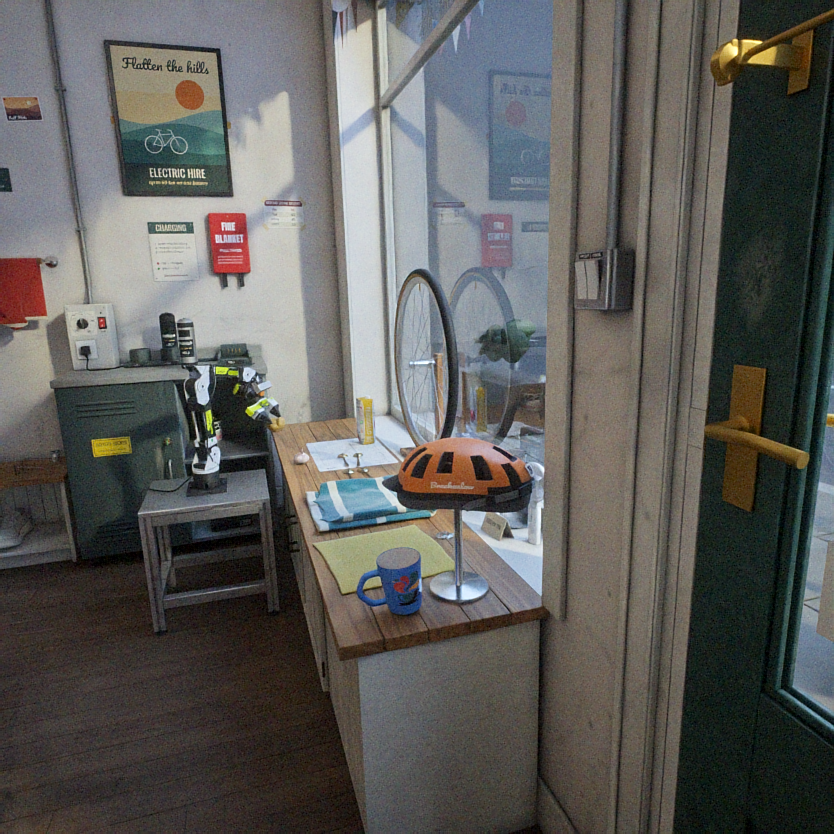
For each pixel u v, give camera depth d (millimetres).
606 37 864
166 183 2818
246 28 2798
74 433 2478
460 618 1154
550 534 1133
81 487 2528
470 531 1561
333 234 3104
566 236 984
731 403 700
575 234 981
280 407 3206
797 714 666
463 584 1257
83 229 2747
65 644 2067
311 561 1436
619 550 951
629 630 918
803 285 604
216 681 1844
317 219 3065
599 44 880
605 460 964
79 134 2689
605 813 1066
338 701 1471
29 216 2696
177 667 1919
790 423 635
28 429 2870
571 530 1088
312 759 1525
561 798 1226
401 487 1179
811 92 577
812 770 647
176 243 2892
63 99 2629
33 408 2858
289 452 2382
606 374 940
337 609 1201
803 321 611
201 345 3024
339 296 3156
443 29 1897
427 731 1181
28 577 2574
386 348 2953
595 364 966
